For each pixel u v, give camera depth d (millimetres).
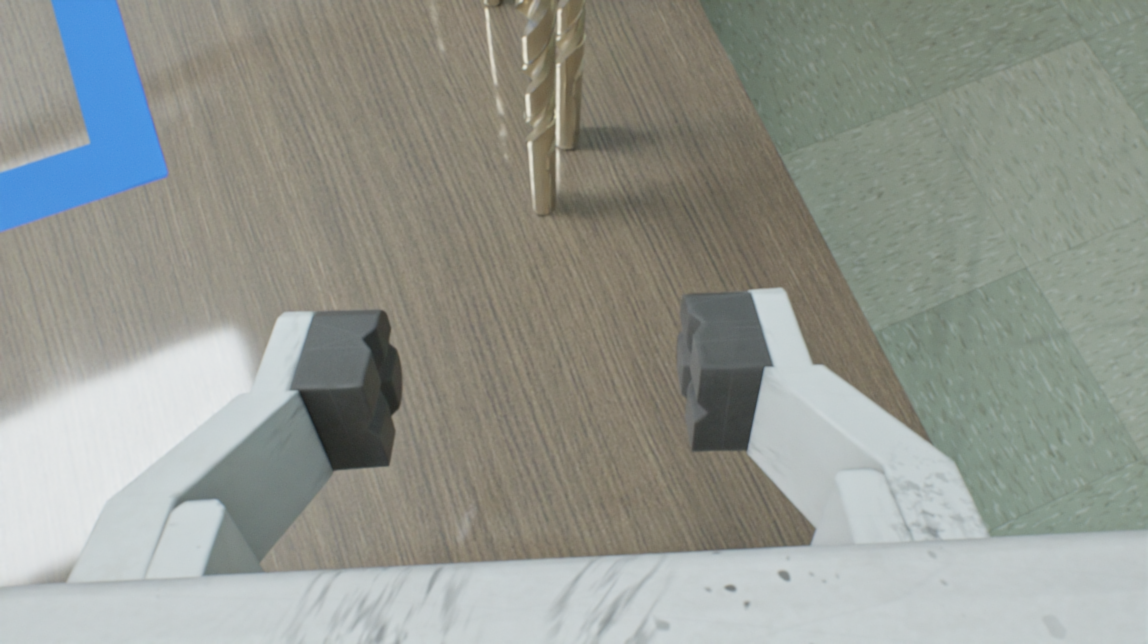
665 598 66
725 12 1239
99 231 256
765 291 108
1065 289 1121
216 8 281
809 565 68
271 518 100
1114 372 1088
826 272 258
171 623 65
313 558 229
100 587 69
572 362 247
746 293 108
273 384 98
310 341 103
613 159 268
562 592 67
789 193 266
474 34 280
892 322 1100
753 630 63
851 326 253
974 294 1115
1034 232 1145
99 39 276
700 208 264
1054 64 1227
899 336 1095
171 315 249
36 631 65
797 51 1222
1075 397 1077
